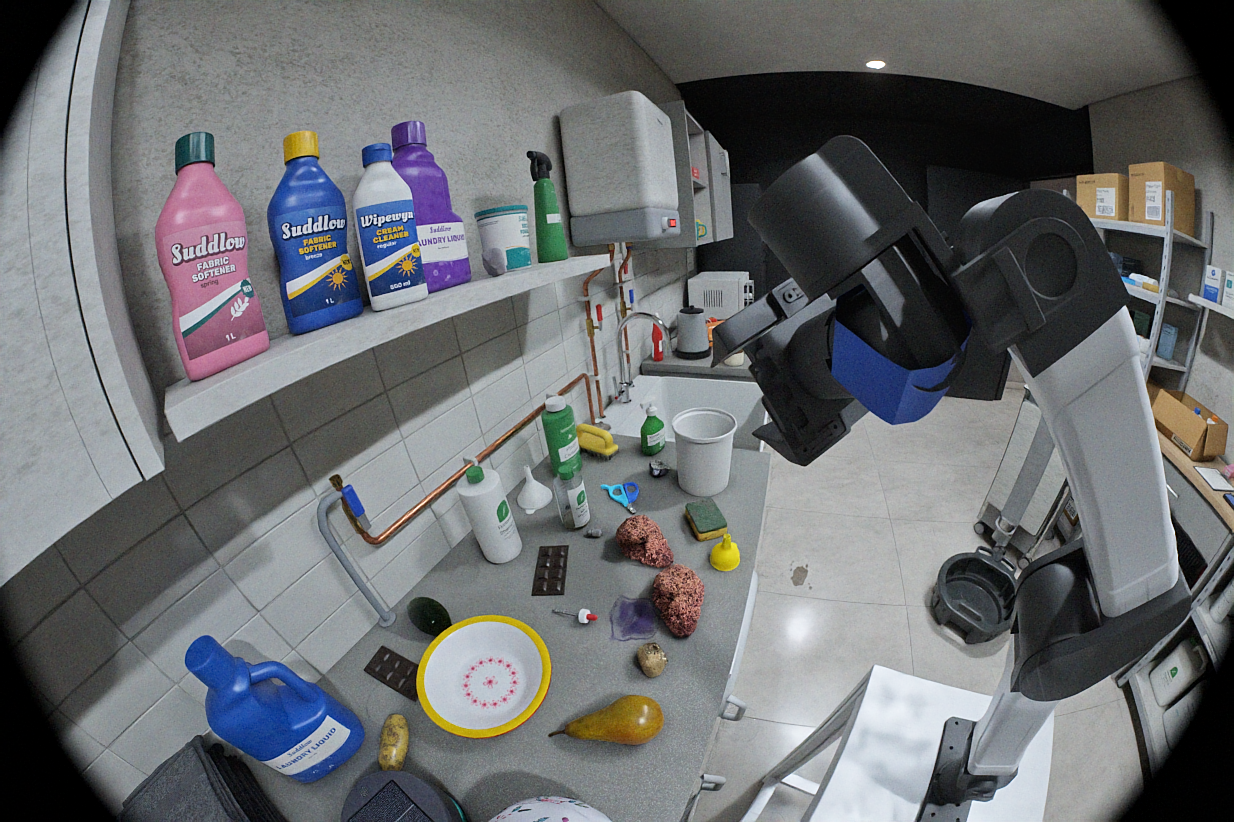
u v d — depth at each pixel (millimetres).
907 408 140
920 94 1642
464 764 327
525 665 482
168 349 259
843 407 230
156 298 235
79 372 74
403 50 485
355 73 419
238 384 224
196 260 212
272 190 362
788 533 1762
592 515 834
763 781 700
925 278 128
